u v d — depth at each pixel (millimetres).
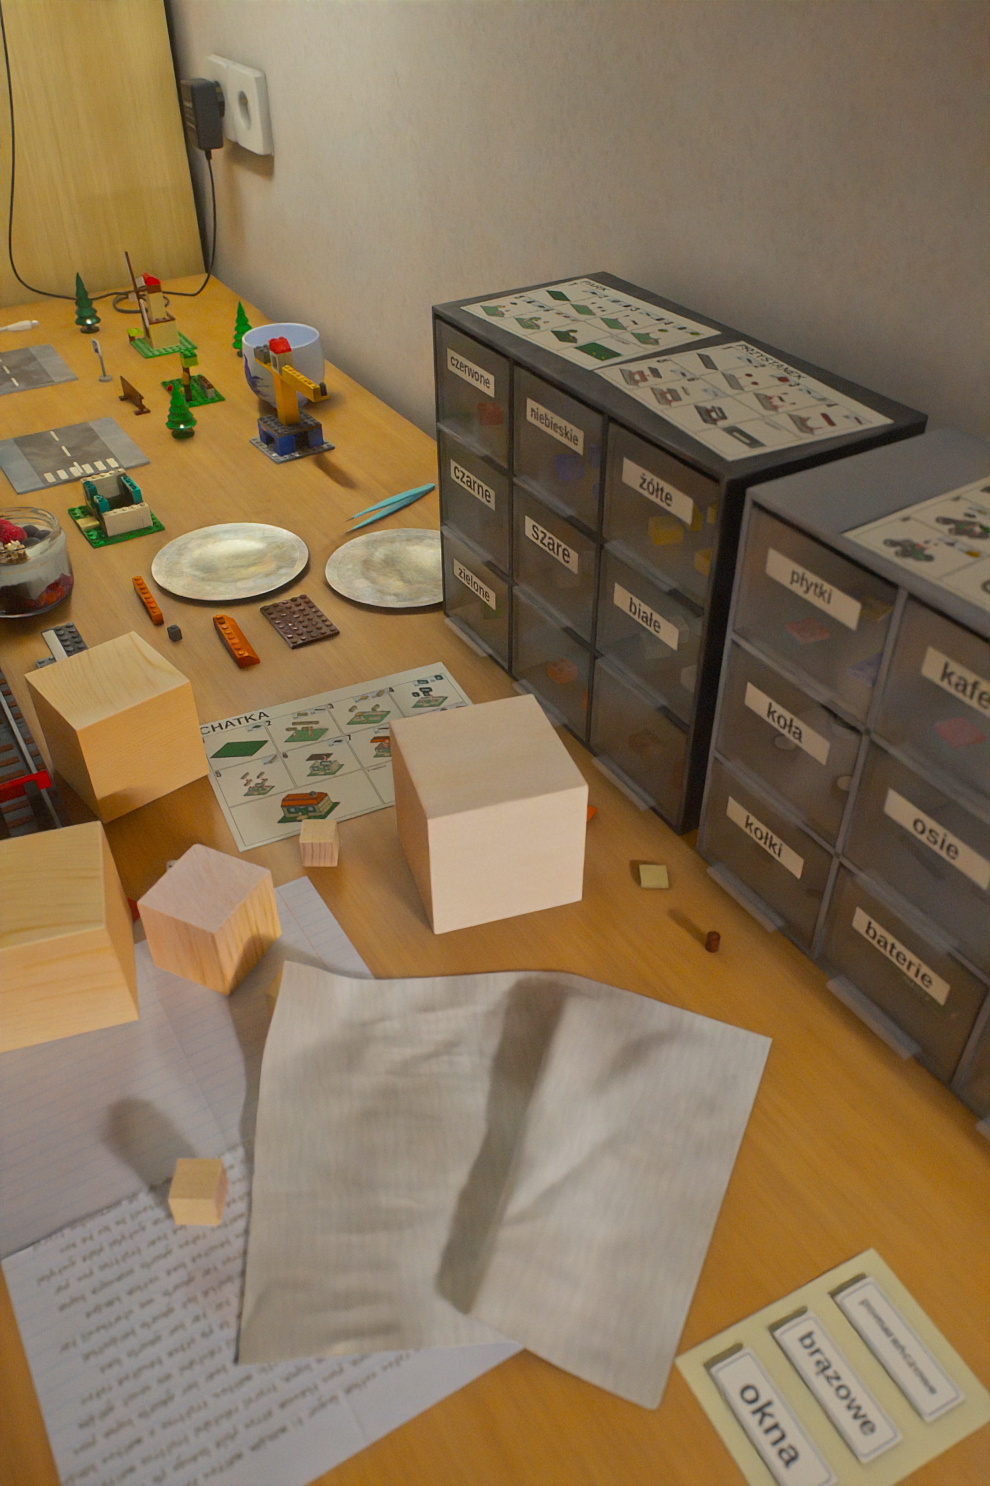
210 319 1462
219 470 1120
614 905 668
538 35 854
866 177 646
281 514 1048
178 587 939
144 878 688
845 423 609
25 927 555
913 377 663
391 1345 474
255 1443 447
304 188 1300
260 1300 489
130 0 1413
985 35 560
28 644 885
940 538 511
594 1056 581
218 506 1061
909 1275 497
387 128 1093
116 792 719
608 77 803
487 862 629
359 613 916
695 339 709
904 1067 580
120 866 696
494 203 977
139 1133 554
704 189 758
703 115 737
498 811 608
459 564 857
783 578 550
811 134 669
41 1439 449
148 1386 464
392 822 725
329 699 826
